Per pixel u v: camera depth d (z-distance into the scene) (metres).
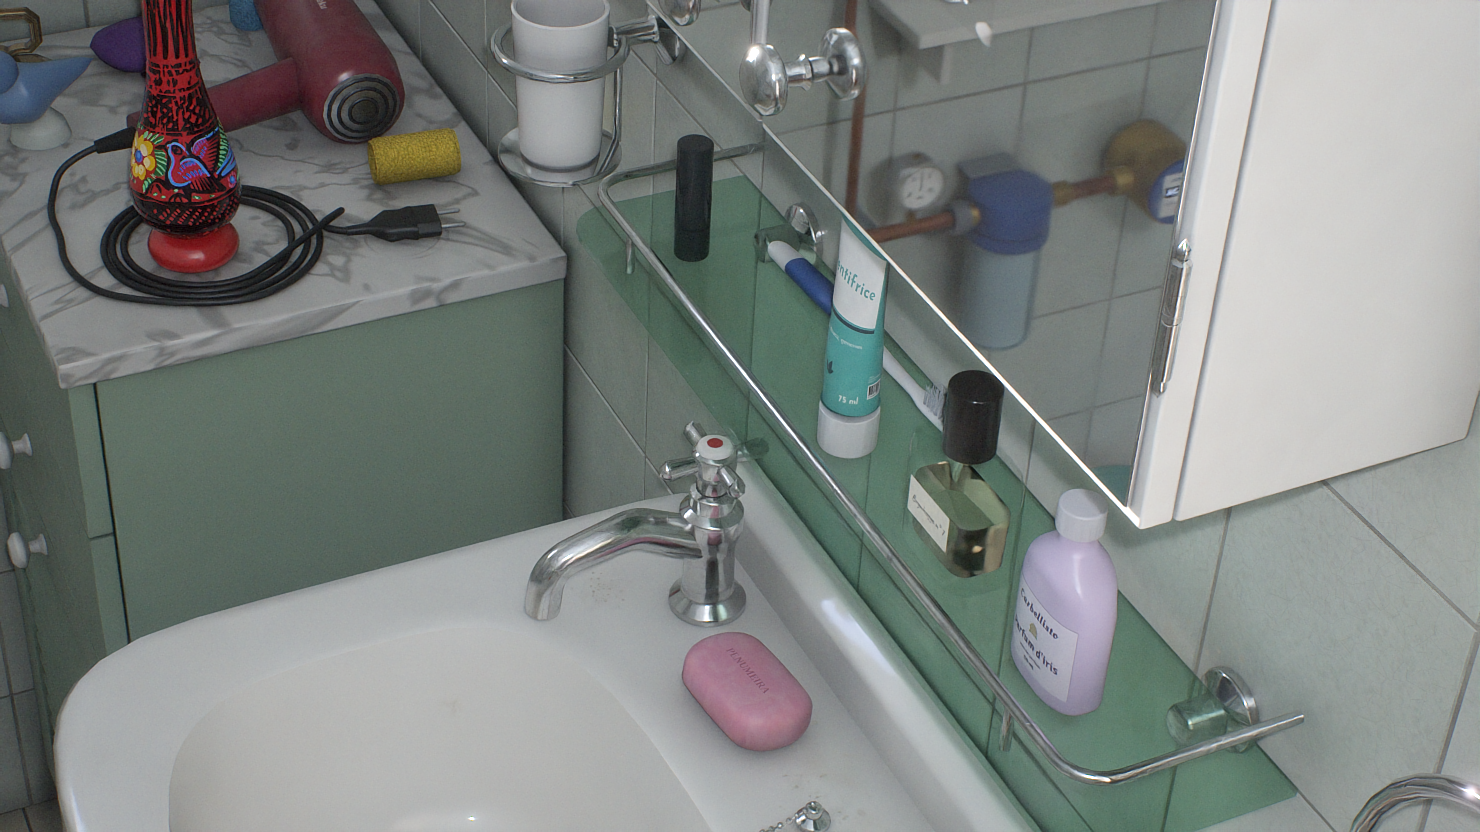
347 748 1.496
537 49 1.463
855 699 1.426
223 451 1.750
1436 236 0.842
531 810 1.534
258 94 1.850
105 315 1.689
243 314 1.698
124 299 1.701
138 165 1.685
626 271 1.349
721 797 1.379
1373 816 0.945
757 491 1.527
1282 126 0.779
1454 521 0.935
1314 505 1.016
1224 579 1.091
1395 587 0.979
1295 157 0.789
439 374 1.797
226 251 1.734
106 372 1.660
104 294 1.704
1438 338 0.874
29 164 1.841
